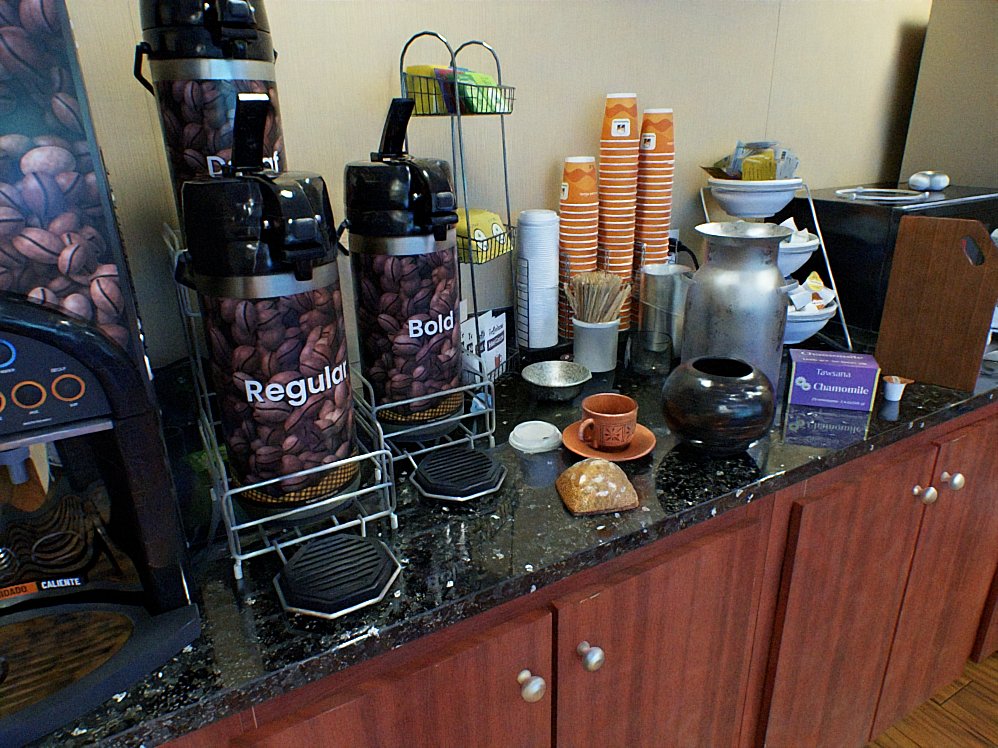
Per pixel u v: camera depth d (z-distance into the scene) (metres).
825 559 1.090
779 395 1.191
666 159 1.377
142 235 1.039
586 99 1.364
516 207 1.357
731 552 0.946
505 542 0.796
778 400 1.170
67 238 0.549
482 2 1.197
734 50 1.519
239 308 0.674
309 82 1.093
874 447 1.044
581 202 1.308
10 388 0.557
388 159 0.924
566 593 0.825
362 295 0.909
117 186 1.003
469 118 1.250
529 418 1.122
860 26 1.701
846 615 1.190
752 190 1.432
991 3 1.601
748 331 1.058
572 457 0.991
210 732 0.630
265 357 0.693
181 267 0.689
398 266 0.873
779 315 1.065
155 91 0.835
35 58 0.505
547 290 1.322
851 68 1.731
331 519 0.850
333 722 0.677
